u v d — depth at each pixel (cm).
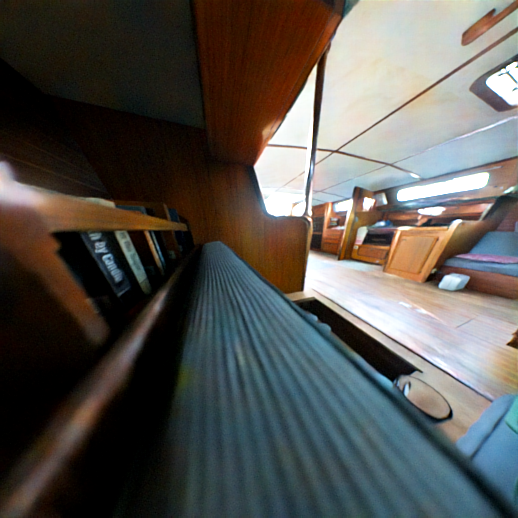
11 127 25.3
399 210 259.8
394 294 142.1
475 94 76.8
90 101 37.9
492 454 22.2
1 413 7.2
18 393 7.1
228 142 39.5
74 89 34.6
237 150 43.5
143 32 24.8
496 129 104.6
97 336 7.7
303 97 72.4
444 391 37.7
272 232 73.4
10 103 26.5
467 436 25.4
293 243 80.8
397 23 47.8
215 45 18.7
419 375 41.8
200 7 15.5
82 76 31.7
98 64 29.5
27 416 7.2
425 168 165.3
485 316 105.6
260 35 17.8
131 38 25.5
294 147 119.7
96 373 6.0
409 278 183.1
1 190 5.0
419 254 169.3
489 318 103.2
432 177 183.0
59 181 30.7
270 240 74.9
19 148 25.3
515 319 101.8
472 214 186.8
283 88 24.5
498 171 144.3
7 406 7.2
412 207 225.3
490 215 158.4
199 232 61.2
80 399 5.0
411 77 67.3
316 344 5.9
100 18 23.1
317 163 156.7
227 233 65.5
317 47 19.0
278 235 75.3
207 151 51.3
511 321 99.7
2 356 6.3
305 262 88.5
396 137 113.8
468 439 24.8
